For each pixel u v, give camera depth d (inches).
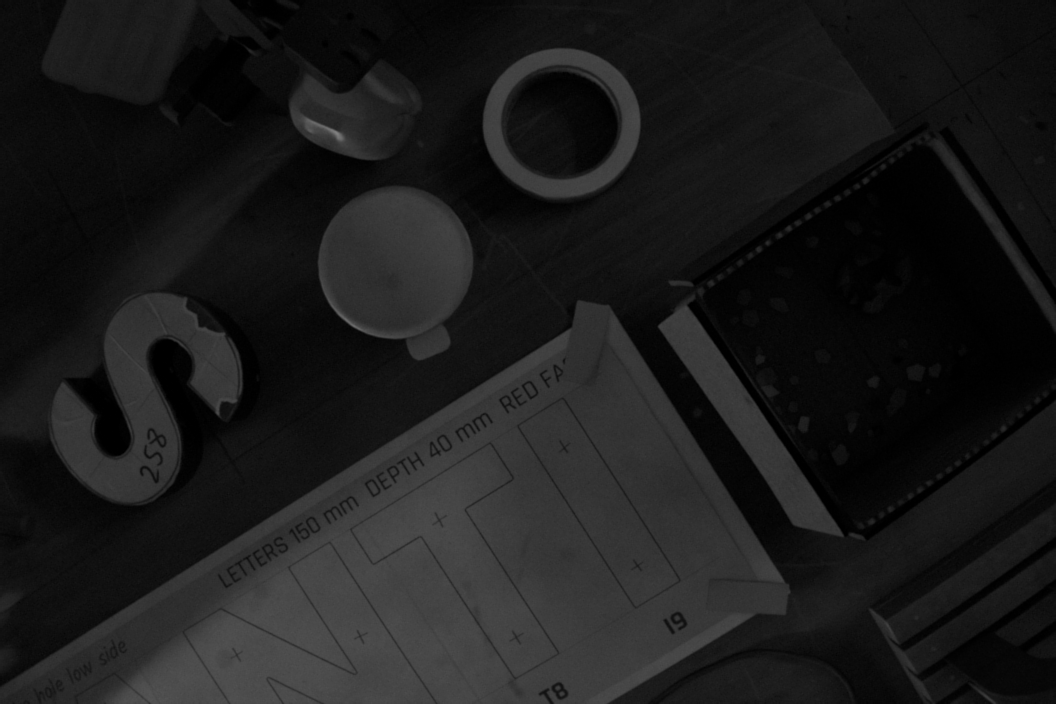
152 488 24.49
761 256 24.92
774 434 20.48
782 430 20.47
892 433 24.66
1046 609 22.95
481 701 25.27
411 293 22.81
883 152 21.07
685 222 25.21
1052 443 24.49
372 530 25.49
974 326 24.52
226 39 20.52
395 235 22.84
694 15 25.22
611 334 25.12
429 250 22.79
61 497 26.32
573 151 25.41
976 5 55.25
